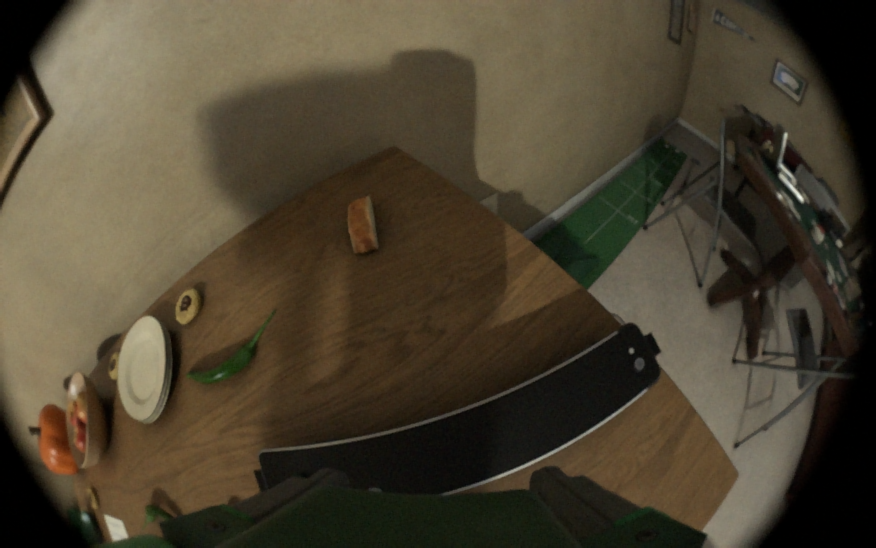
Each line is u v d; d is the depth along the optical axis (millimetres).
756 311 601
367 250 330
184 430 207
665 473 124
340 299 304
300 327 288
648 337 185
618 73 740
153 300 378
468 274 302
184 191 322
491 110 591
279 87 315
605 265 1095
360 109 428
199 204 356
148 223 298
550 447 149
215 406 232
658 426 162
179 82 200
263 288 326
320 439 213
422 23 343
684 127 1967
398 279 310
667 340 831
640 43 651
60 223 137
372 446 168
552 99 670
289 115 362
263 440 210
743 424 404
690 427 144
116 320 315
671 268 1020
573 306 262
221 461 188
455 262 313
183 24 134
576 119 811
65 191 127
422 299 292
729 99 1082
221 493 160
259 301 315
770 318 621
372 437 173
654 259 1069
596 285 1054
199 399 237
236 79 261
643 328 895
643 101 1062
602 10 439
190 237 378
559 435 153
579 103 752
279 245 367
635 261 1084
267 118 342
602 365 178
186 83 210
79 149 121
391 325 279
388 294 300
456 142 610
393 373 249
